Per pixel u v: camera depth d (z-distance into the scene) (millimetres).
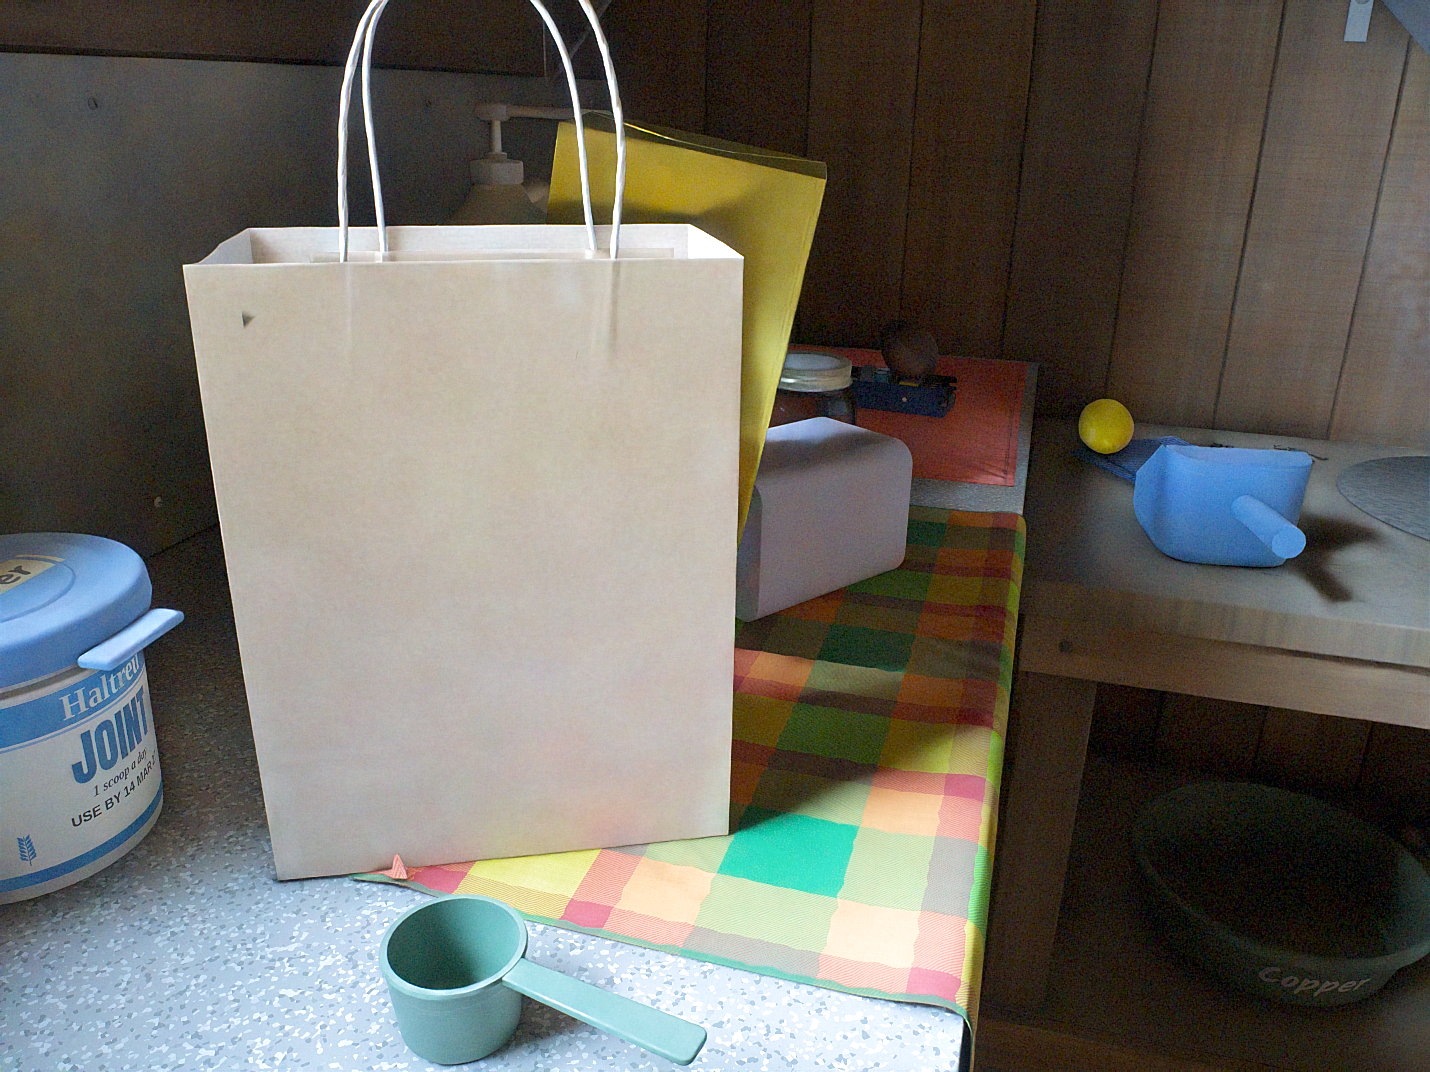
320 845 480
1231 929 1173
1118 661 1004
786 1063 397
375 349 409
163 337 804
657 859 503
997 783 570
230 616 732
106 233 742
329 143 961
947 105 1423
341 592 441
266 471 418
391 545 438
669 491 452
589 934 457
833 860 505
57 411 722
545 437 434
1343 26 1267
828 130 1476
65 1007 414
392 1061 395
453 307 409
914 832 523
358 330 406
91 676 462
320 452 419
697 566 466
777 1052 402
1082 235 1429
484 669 465
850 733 607
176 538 841
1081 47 1355
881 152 1466
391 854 488
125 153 749
